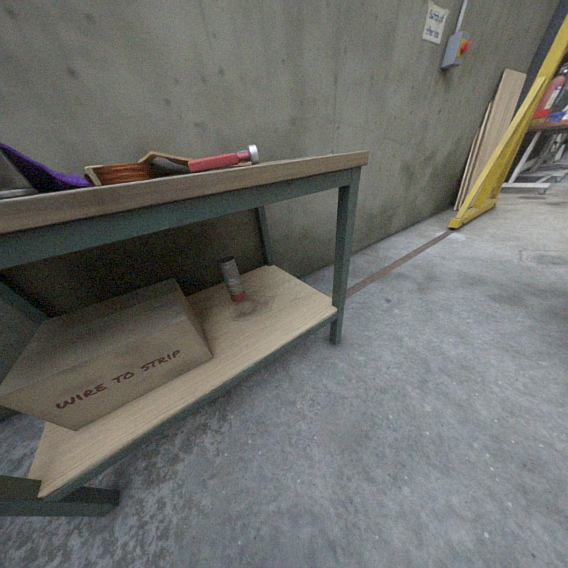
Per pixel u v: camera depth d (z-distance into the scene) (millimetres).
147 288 598
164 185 238
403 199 1613
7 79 424
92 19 448
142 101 549
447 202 2191
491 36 1281
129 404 483
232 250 930
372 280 1210
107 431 436
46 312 610
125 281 734
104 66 486
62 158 516
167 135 611
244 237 934
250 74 658
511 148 1516
